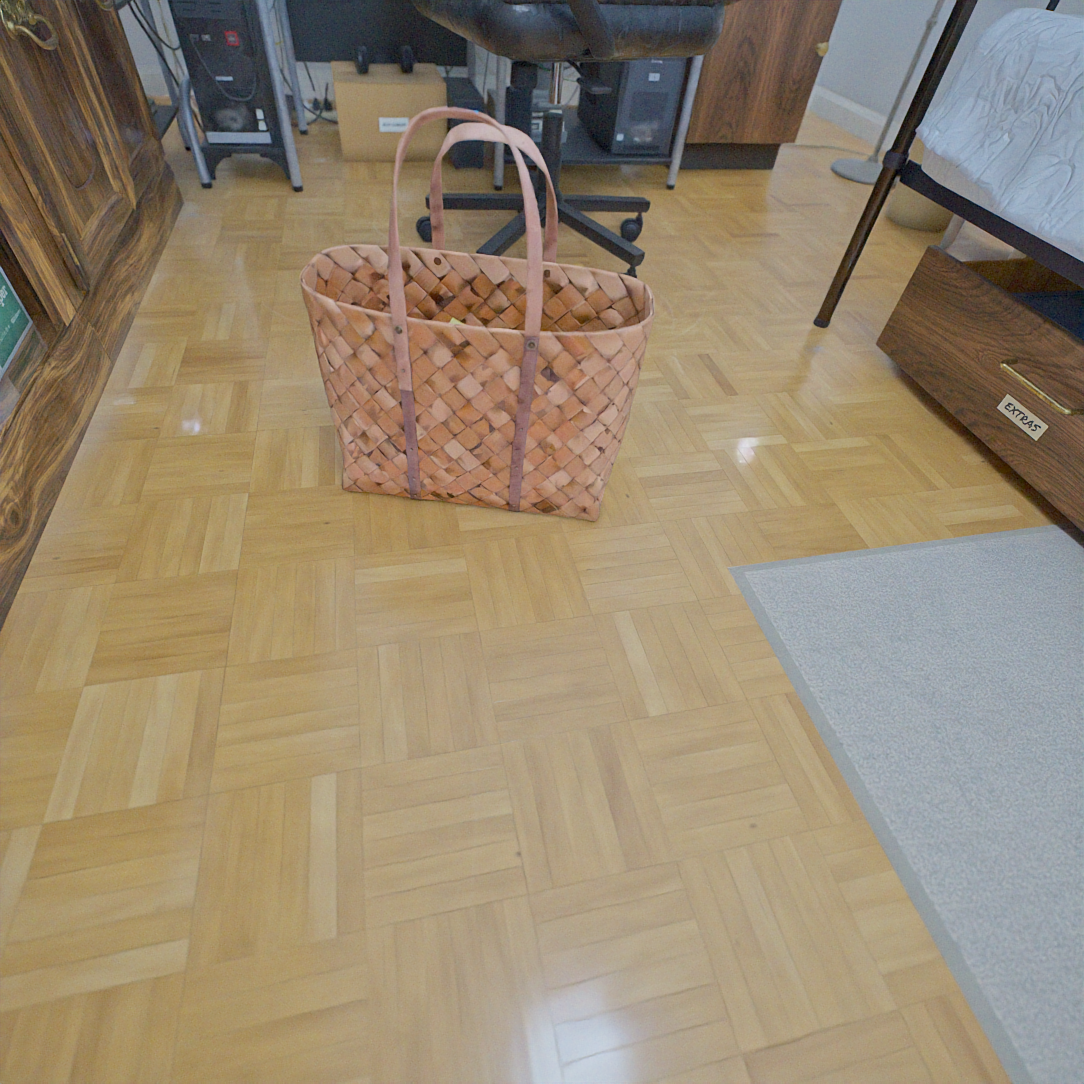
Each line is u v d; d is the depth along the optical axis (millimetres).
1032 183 852
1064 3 1329
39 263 932
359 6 1881
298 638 752
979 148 938
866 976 552
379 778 643
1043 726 728
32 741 647
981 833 639
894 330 1228
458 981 531
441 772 652
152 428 1002
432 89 1844
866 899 594
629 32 1055
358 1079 484
